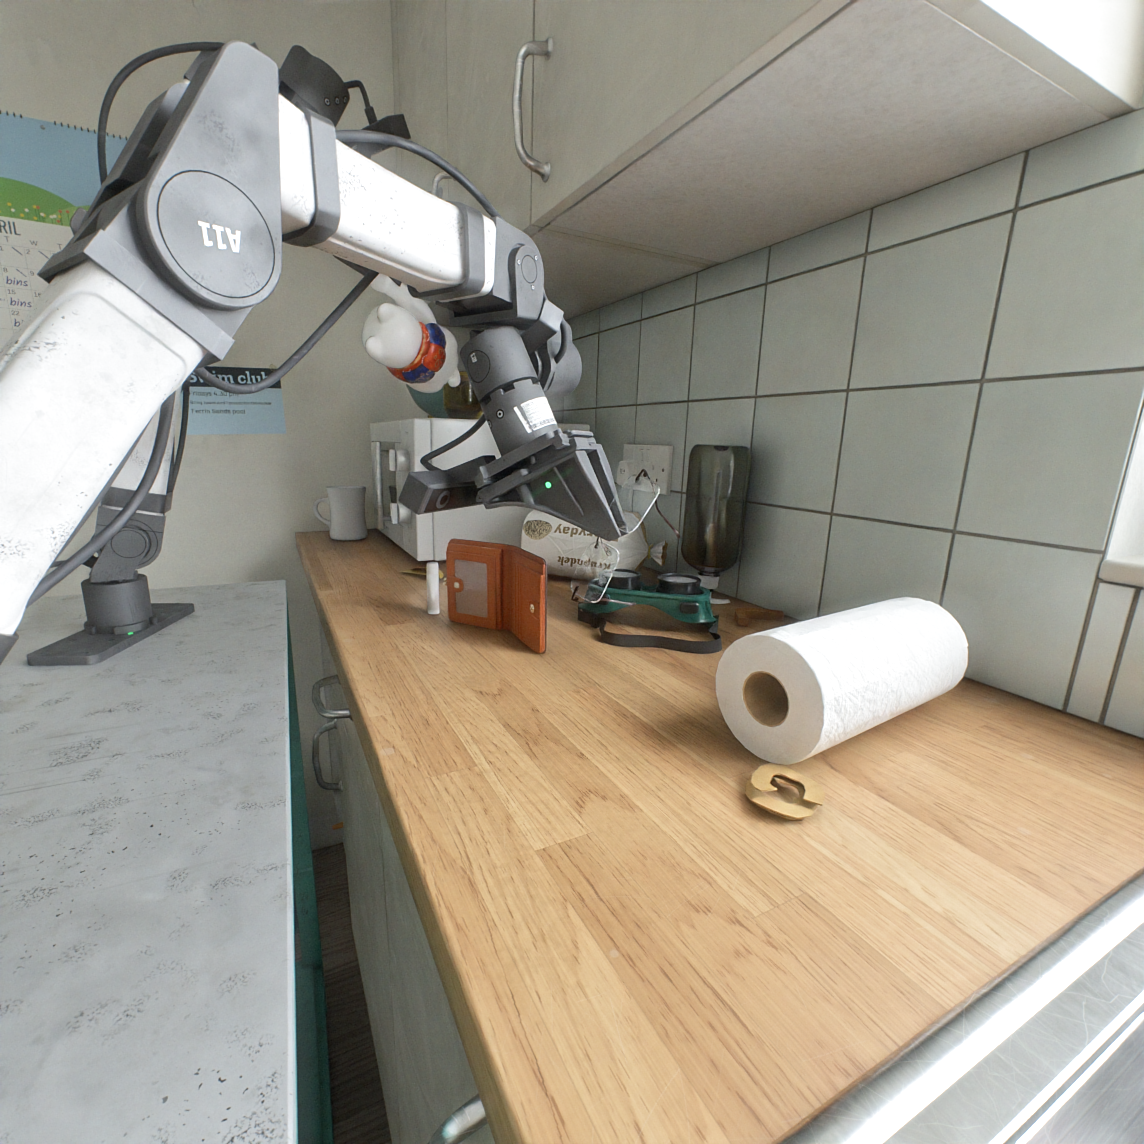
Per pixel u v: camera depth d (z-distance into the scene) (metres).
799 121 0.487
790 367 0.772
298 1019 0.992
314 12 1.210
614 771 0.420
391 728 0.472
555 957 0.265
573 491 0.487
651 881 0.314
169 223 0.256
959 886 0.316
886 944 0.277
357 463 1.455
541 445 0.469
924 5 0.359
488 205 0.461
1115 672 0.500
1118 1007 0.247
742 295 0.836
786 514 0.801
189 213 0.262
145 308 0.264
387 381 1.445
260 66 0.276
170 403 0.347
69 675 0.556
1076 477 0.510
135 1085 0.209
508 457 0.483
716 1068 0.219
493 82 0.808
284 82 0.636
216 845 0.332
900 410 0.645
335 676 0.864
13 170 1.054
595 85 0.584
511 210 0.790
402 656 0.630
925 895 0.309
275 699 0.519
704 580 0.865
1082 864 0.336
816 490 0.754
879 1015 0.242
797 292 0.751
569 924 0.284
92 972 0.252
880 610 0.498
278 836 0.341
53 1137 0.192
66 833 0.338
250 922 0.280
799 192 0.622
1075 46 0.405
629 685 0.572
